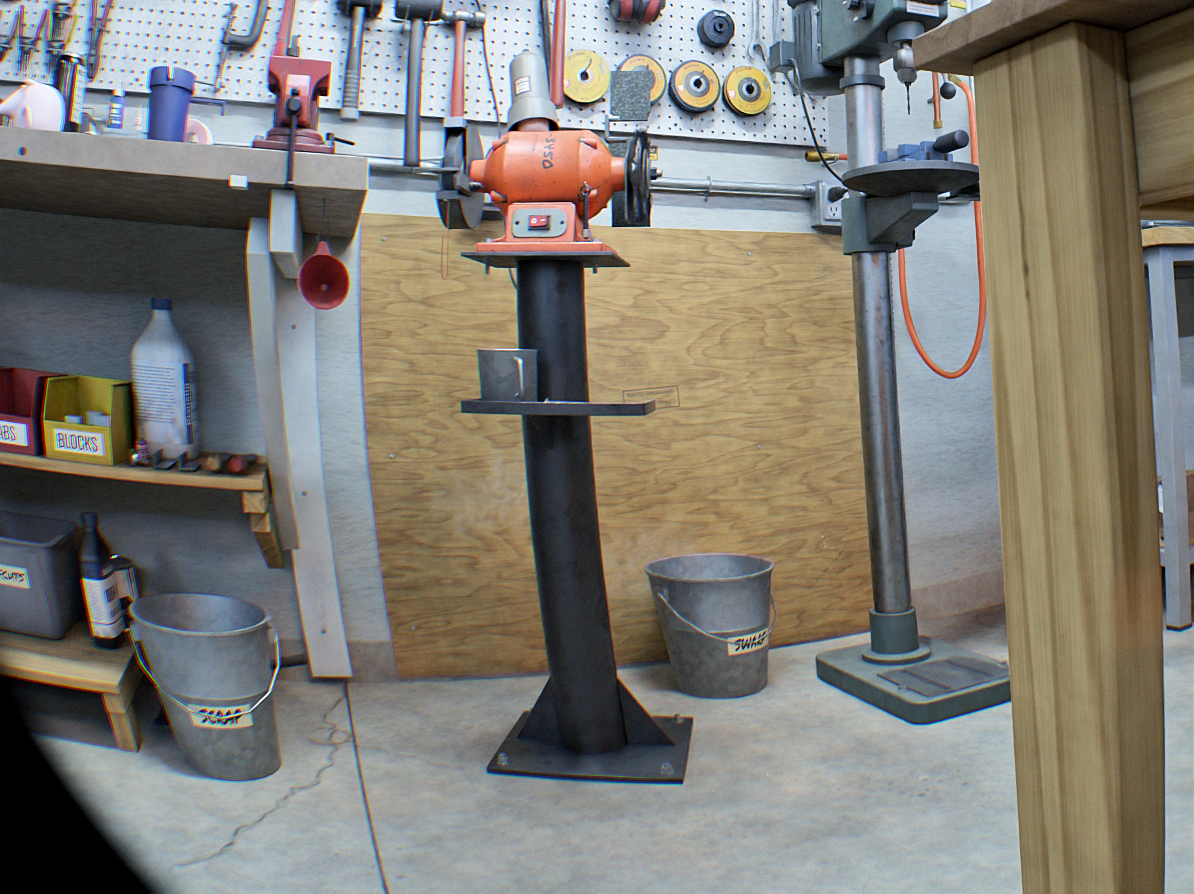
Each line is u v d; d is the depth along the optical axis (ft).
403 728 4.322
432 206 6.034
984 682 5.468
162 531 4.369
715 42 7.303
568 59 6.663
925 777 4.356
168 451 4.019
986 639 6.907
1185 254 7.369
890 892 3.130
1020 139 1.832
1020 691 1.706
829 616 7.047
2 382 3.428
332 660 4.782
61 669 2.729
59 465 3.202
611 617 6.094
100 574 3.387
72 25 4.455
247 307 5.114
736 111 7.354
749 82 7.417
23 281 4.063
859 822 3.815
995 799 4.047
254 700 3.277
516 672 5.587
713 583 5.632
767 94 7.503
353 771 3.573
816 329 7.515
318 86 4.042
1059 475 1.680
